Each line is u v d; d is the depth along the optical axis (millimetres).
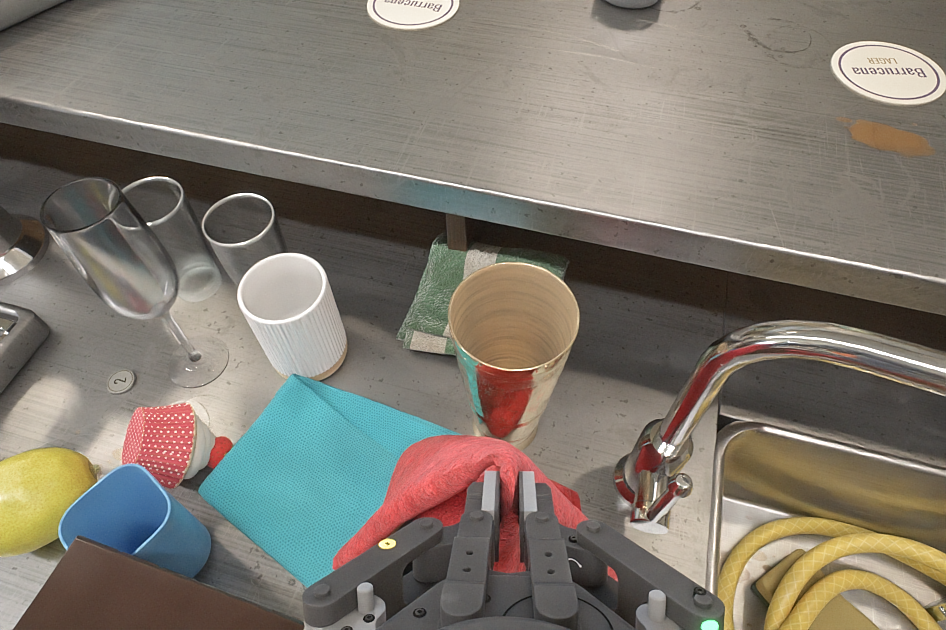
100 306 631
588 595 185
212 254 670
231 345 601
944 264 420
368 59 571
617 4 613
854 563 623
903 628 589
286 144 502
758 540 620
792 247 431
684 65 559
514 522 263
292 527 486
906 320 608
